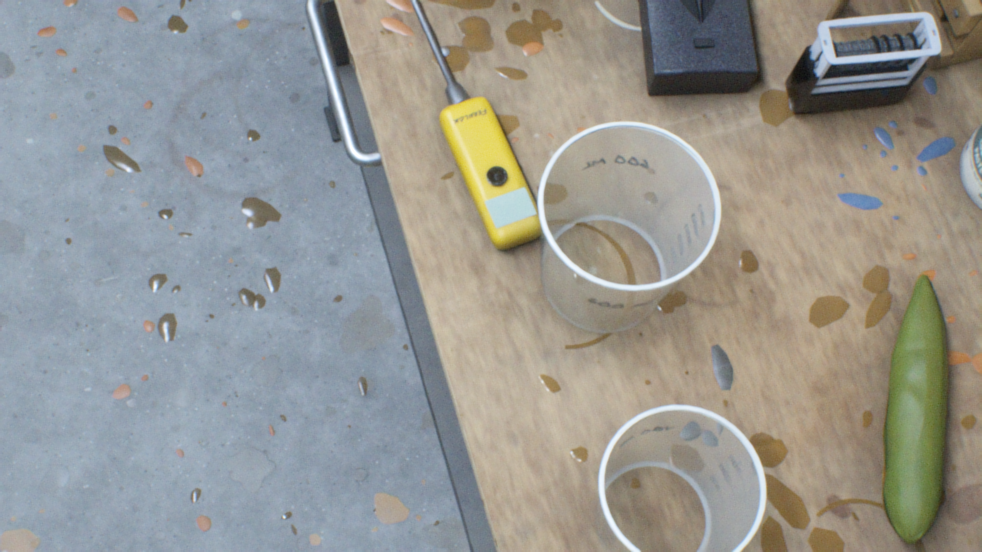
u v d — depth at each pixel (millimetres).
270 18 1990
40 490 1757
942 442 861
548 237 803
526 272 922
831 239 939
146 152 1914
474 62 971
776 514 876
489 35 978
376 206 1687
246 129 1932
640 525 870
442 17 981
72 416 1790
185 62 1962
